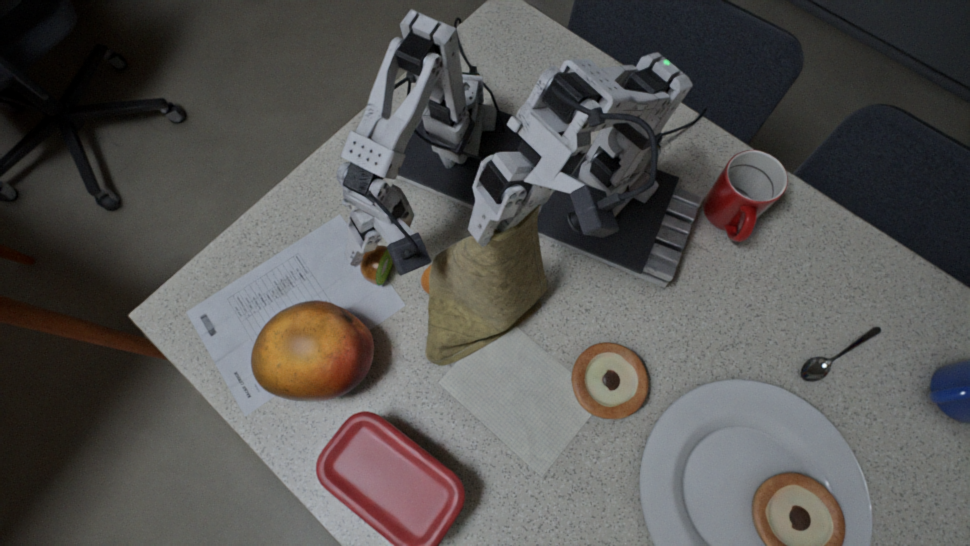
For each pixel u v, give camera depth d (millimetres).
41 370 1477
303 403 694
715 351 707
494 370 703
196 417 1425
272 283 751
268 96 1782
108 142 1730
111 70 1831
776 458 655
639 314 727
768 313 724
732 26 849
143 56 1849
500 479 658
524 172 433
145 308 742
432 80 525
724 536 626
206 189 1664
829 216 772
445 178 751
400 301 739
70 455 1398
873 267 744
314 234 776
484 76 869
